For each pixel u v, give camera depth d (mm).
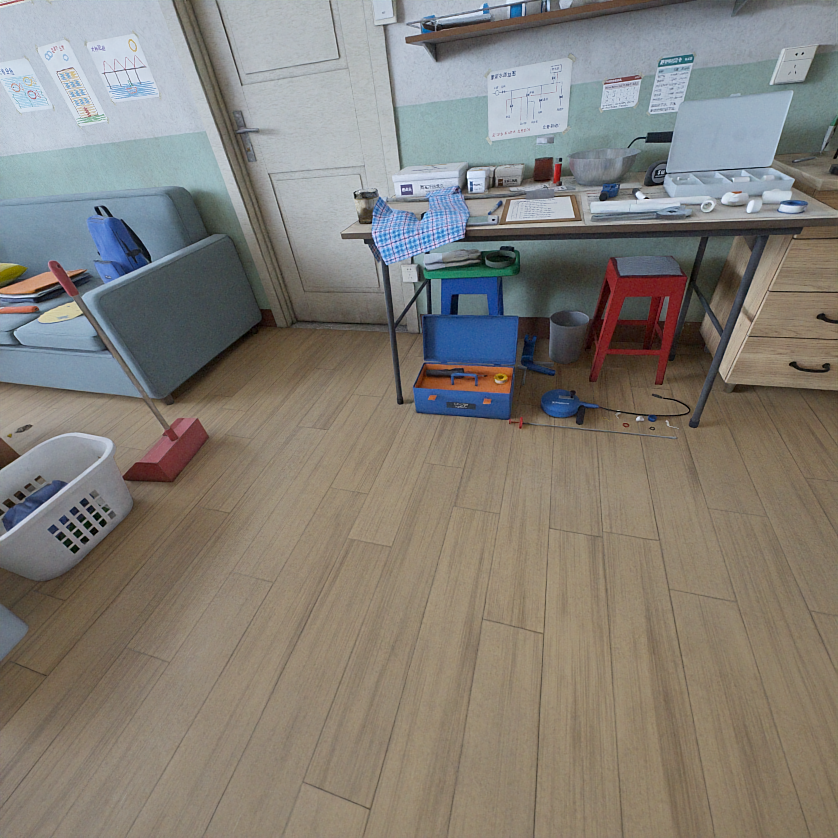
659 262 1528
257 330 2465
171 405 1936
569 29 1322
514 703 869
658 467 1331
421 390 1600
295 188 1996
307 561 1193
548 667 915
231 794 801
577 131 1486
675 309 1480
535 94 1451
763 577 1020
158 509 1418
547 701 865
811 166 1195
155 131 1926
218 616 1090
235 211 2081
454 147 1627
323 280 2293
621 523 1183
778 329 1337
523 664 925
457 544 1185
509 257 1694
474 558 1145
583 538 1158
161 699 947
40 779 852
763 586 1003
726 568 1048
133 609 1132
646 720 823
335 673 951
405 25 1429
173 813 787
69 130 2046
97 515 1357
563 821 724
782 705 819
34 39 1808
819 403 1485
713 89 1320
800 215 928
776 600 975
